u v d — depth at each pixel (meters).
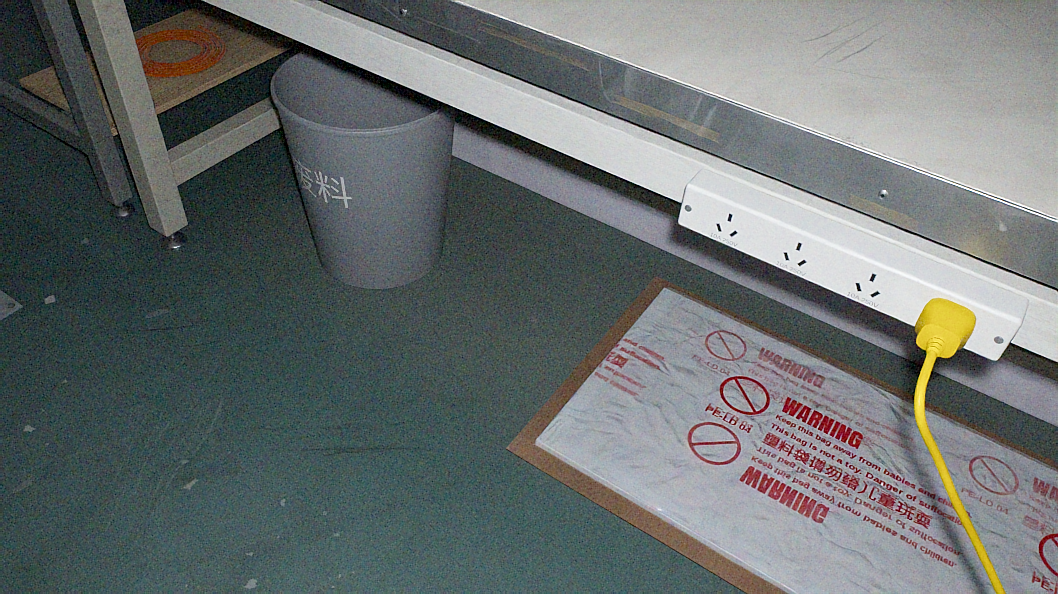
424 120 1.287
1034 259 0.599
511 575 1.132
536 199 1.750
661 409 1.332
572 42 0.727
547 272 1.585
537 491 1.231
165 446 1.252
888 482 1.256
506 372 1.396
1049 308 0.628
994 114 0.676
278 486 1.213
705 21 0.772
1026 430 1.367
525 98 0.810
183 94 1.627
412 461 1.257
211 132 1.555
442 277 1.558
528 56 0.759
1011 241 0.601
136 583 1.095
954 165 0.618
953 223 0.618
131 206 1.645
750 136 0.675
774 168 0.679
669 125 0.714
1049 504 1.245
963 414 1.385
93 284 1.494
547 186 1.733
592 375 1.381
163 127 1.868
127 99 1.342
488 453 1.275
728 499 1.221
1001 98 0.696
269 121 1.634
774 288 1.545
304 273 1.545
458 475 1.244
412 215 1.420
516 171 1.760
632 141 0.765
